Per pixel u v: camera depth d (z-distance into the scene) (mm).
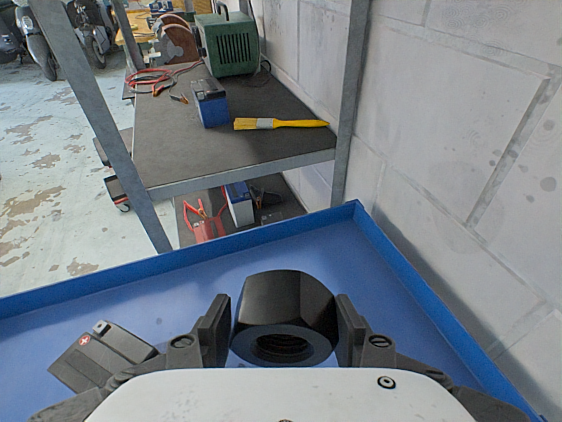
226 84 960
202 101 682
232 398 72
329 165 794
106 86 3688
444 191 431
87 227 1797
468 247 415
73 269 1560
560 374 333
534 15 268
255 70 999
